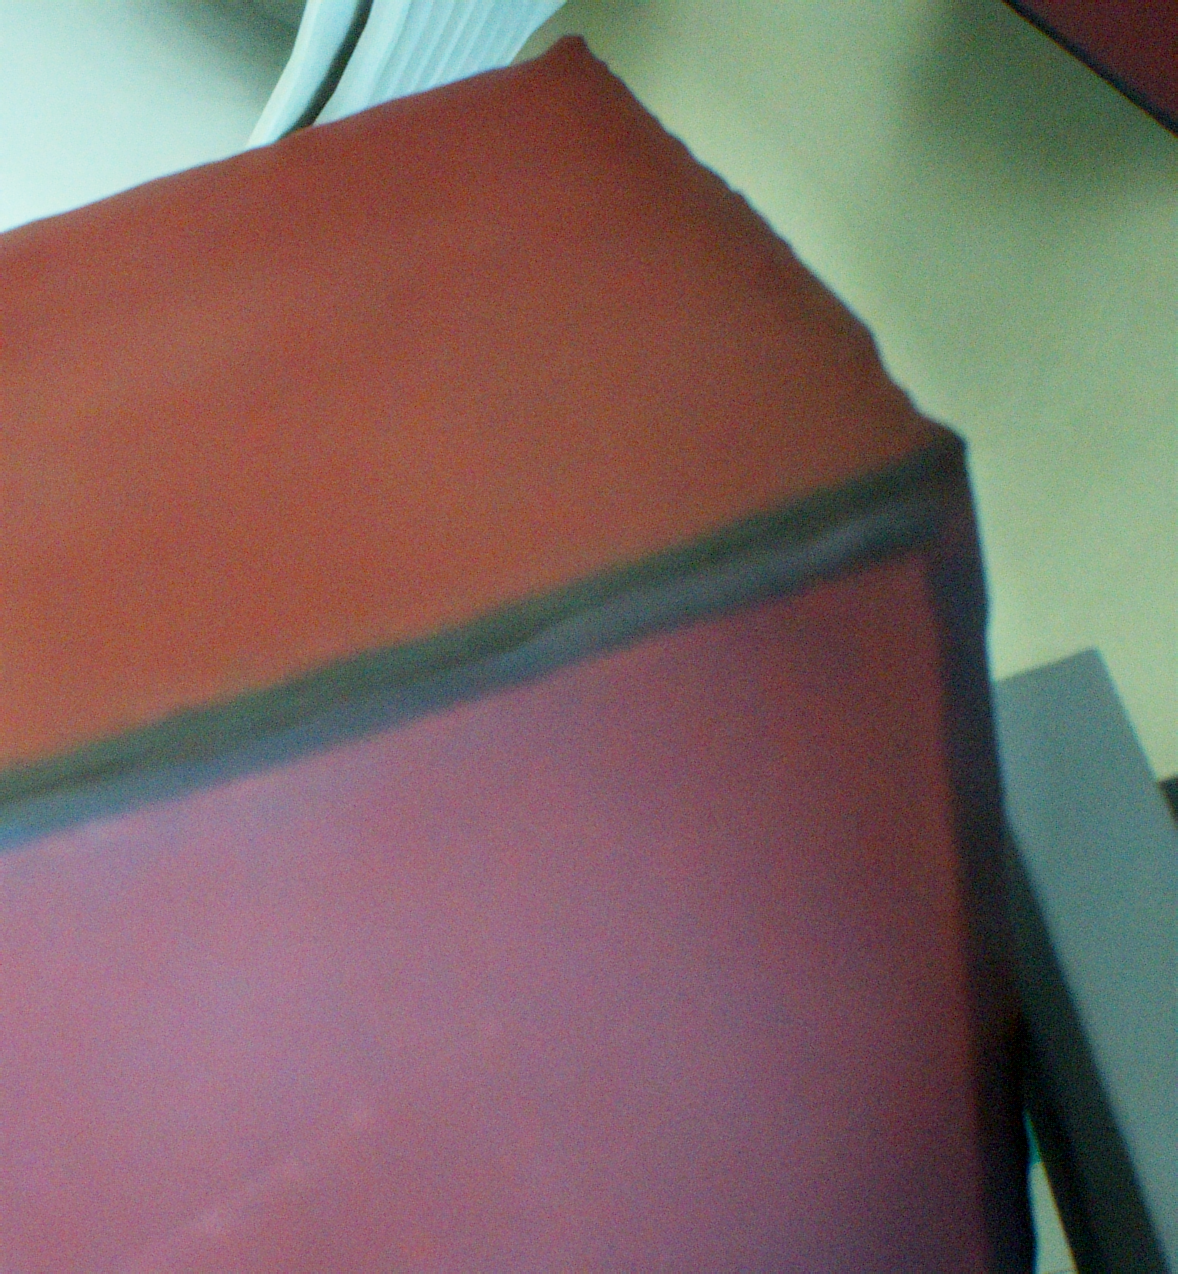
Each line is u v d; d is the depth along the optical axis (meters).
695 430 0.083
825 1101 0.083
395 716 0.076
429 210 0.106
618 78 0.111
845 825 0.078
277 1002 0.080
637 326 0.091
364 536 0.084
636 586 0.076
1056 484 0.344
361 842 0.078
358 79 0.236
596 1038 0.081
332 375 0.096
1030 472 0.345
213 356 0.101
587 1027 0.081
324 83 0.240
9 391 0.104
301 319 0.101
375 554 0.083
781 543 0.075
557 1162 0.083
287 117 0.223
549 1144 0.083
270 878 0.078
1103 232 0.331
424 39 0.245
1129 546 0.341
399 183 0.109
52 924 0.079
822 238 0.350
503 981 0.080
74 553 0.090
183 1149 0.082
